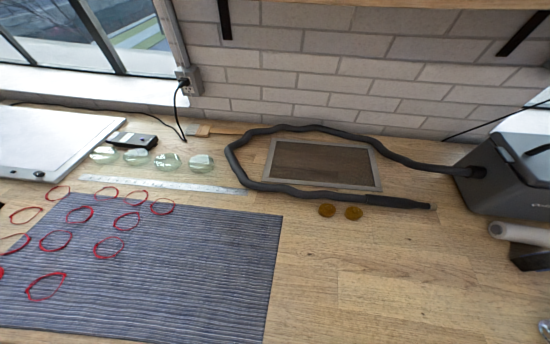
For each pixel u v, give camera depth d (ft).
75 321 1.449
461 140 2.778
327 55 2.119
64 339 1.394
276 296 1.560
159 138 2.670
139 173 2.293
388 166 2.439
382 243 1.840
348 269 1.694
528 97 2.223
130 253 1.737
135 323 1.442
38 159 2.315
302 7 1.825
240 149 2.569
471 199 2.019
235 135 2.736
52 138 2.540
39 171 2.163
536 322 1.513
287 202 2.095
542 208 1.795
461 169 1.955
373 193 2.186
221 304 1.518
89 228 1.871
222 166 2.384
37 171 2.163
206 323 1.446
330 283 1.624
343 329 1.443
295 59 2.193
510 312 1.542
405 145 2.683
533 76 2.058
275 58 2.211
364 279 1.648
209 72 2.440
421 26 1.832
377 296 1.574
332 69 2.229
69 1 2.625
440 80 2.180
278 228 1.910
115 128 2.719
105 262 1.689
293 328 1.440
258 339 1.397
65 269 1.653
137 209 2.004
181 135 2.716
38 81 3.175
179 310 1.491
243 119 2.973
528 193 1.656
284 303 1.532
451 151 2.629
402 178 2.326
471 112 2.432
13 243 1.783
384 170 2.397
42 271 1.644
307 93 2.504
